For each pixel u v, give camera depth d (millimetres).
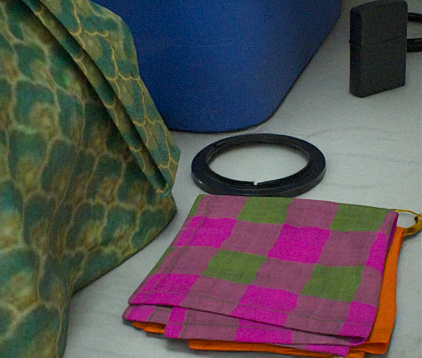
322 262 414
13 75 353
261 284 404
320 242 425
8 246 349
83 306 413
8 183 344
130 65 425
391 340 381
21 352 359
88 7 433
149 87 550
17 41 372
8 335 357
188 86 541
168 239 457
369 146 531
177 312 392
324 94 597
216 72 534
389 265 413
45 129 362
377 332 375
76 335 395
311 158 505
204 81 537
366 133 546
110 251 432
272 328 379
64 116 376
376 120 560
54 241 389
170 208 472
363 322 373
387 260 417
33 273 357
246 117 552
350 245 418
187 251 431
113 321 402
